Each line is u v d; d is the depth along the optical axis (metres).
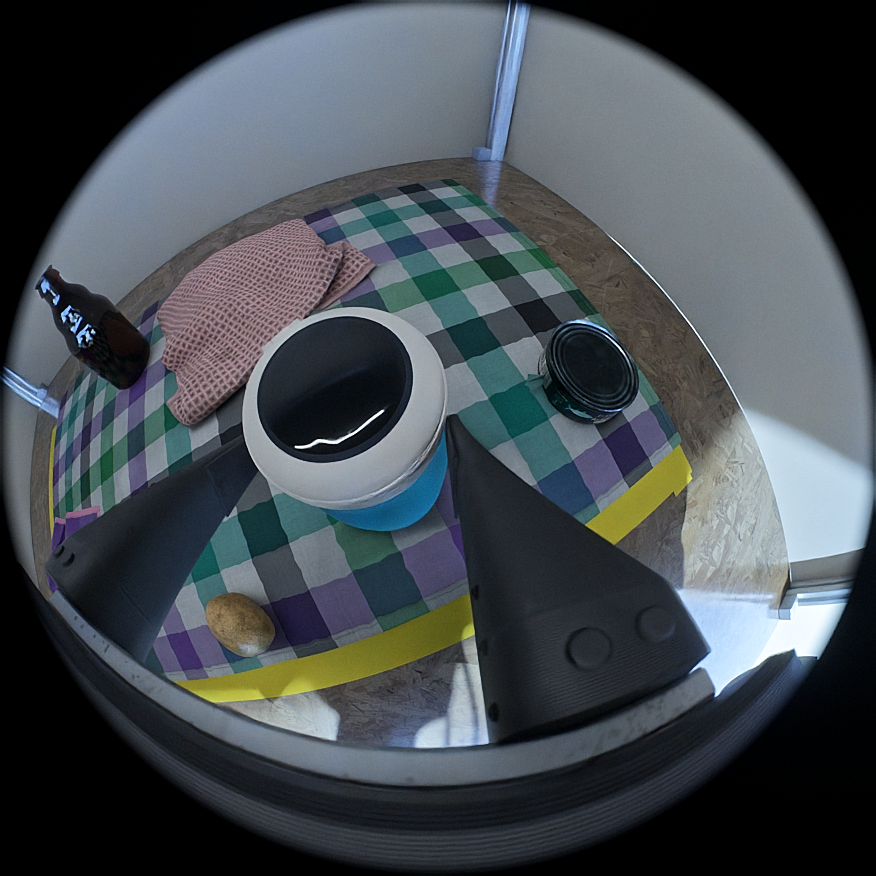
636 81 0.099
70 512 0.151
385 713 0.150
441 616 0.179
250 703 0.138
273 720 0.135
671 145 0.147
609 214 0.313
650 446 0.226
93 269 0.185
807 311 0.107
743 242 0.151
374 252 0.286
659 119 0.128
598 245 0.324
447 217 0.317
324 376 0.080
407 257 0.284
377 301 0.261
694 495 0.213
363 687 0.157
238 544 0.185
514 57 0.178
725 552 0.193
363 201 0.330
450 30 0.123
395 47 0.147
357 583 0.183
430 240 0.297
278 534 0.190
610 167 0.252
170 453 0.203
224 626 0.124
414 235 0.299
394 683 0.160
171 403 0.205
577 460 0.219
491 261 0.288
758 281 0.158
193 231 0.296
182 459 0.202
